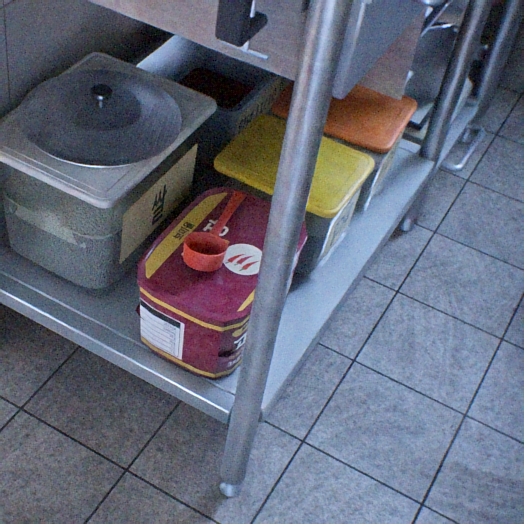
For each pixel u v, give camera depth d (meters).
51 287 1.393
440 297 1.697
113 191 1.244
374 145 1.446
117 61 1.468
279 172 0.954
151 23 0.975
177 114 1.364
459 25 1.507
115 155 1.281
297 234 1.004
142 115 1.333
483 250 1.796
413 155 1.692
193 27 0.948
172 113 1.364
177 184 1.425
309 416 1.485
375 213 1.569
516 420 1.510
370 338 1.613
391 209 1.579
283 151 0.935
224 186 1.377
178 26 0.958
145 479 1.381
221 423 1.462
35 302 1.369
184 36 0.961
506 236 1.831
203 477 1.390
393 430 1.477
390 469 1.425
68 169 1.270
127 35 1.683
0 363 1.515
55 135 1.297
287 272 1.042
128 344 1.325
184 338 1.250
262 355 1.138
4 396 1.469
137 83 1.407
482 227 1.845
